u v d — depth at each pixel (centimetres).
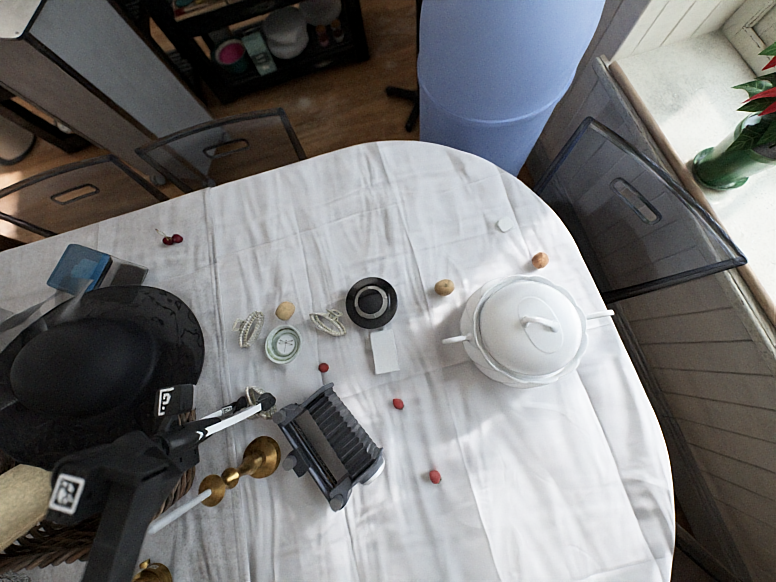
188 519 61.4
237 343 69.6
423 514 56.9
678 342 96.3
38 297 79.3
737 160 69.3
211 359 69.2
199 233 78.1
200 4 141.3
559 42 60.0
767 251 73.4
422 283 68.1
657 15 80.3
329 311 63.9
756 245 74.0
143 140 135.0
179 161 147.6
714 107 84.3
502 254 67.6
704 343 86.7
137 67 122.3
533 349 46.7
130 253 79.3
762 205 76.2
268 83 182.6
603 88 96.8
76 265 65.5
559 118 121.7
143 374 50.9
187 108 147.7
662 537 51.7
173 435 42.0
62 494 27.4
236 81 178.9
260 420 64.7
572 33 59.6
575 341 47.1
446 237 70.2
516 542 54.1
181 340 54.7
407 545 55.9
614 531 52.9
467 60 64.5
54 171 191.4
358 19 161.3
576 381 59.5
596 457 55.9
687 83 87.2
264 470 60.6
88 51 105.6
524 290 49.9
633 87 86.2
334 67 185.8
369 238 72.4
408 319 66.4
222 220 78.5
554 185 135.5
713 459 94.4
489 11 57.1
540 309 47.6
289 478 61.1
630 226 101.3
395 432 61.0
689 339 91.1
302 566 57.0
